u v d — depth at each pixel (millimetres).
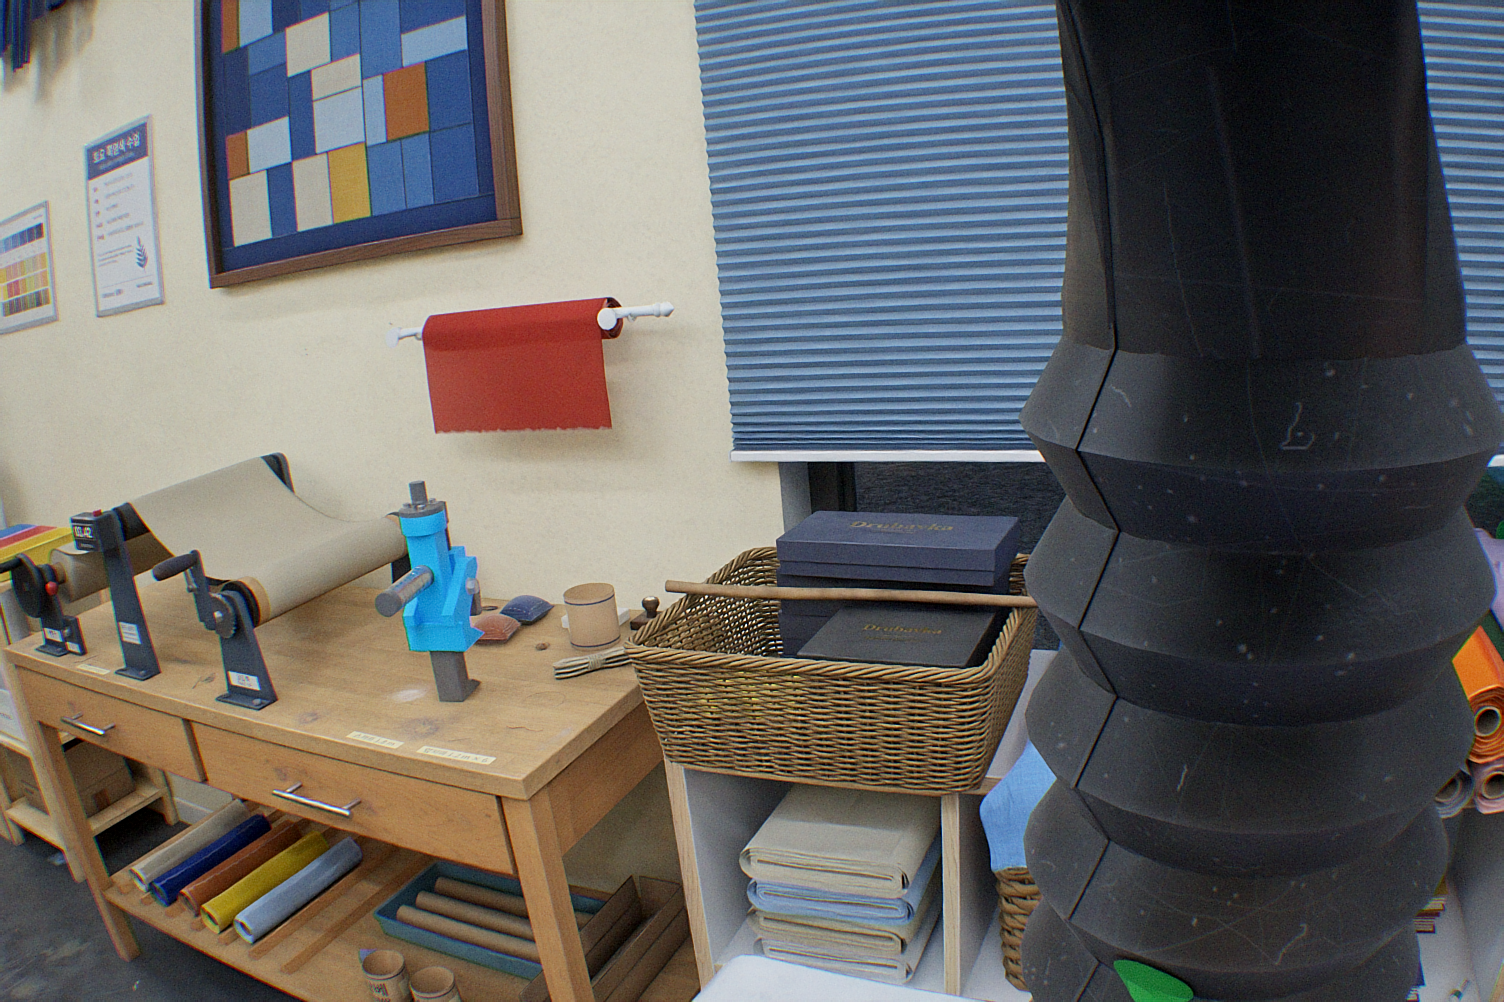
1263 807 61
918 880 1399
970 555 1302
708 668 1257
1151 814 65
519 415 1709
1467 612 59
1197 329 59
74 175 2220
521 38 1664
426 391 1912
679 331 1691
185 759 1587
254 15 1855
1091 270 65
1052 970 80
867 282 1528
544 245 1744
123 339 2257
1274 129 54
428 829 1367
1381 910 63
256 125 1916
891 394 1556
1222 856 64
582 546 1863
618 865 2032
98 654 1761
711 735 1297
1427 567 59
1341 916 63
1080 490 69
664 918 1777
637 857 2007
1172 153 57
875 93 1449
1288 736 62
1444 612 58
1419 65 51
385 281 1890
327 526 1858
